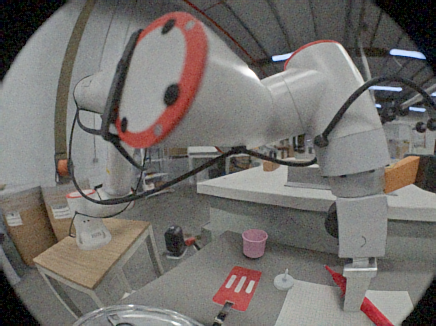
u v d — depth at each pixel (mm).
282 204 301
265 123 124
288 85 121
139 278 1051
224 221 433
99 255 390
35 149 1605
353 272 97
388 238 195
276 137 160
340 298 137
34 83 1287
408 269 124
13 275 447
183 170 4853
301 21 3967
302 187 336
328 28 3919
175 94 52
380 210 90
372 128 90
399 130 8753
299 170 368
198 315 146
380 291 117
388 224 196
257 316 141
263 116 113
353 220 109
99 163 2753
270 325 125
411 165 77
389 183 96
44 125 1683
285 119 136
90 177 2605
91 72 2191
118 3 1881
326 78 101
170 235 1367
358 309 98
